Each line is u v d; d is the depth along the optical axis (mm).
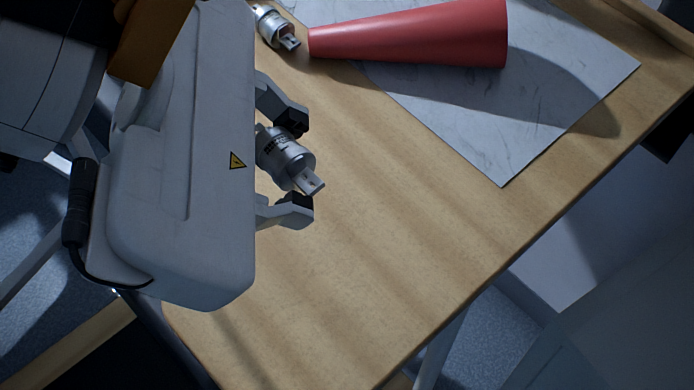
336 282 539
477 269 547
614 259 1233
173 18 299
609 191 1137
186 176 346
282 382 497
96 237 312
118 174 324
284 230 562
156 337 1131
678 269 810
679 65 665
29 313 1566
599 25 691
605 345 760
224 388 495
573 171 598
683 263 814
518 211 576
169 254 316
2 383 1438
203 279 324
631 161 1060
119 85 669
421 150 606
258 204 375
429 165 598
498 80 649
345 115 625
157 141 340
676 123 794
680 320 777
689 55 668
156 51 317
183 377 1450
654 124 629
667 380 741
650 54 672
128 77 331
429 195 582
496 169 596
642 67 663
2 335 1537
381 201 578
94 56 311
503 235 564
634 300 788
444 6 621
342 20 685
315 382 498
